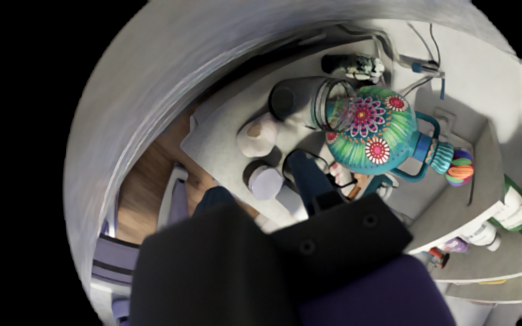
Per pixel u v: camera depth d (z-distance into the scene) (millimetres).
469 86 161
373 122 210
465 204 236
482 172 183
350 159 249
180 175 637
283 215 377
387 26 200
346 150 248
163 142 588
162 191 697
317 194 54
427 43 166
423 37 159
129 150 68
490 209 121
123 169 84
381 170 231
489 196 132
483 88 122
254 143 178
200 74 103
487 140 170
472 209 189
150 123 90
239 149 209
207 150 171
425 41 165
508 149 134
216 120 160
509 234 139
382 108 201
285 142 269
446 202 405
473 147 261
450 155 148
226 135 182
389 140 201
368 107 215
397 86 368
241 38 65
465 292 392
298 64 193
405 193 789
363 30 236
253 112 194
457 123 281
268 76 175
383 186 713
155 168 603
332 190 53
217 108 157
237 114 178
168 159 661
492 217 177
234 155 208
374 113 208
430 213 578
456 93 216
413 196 746
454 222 263
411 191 731
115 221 329
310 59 201
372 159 224
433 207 574
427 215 620
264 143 184
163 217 620
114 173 51
